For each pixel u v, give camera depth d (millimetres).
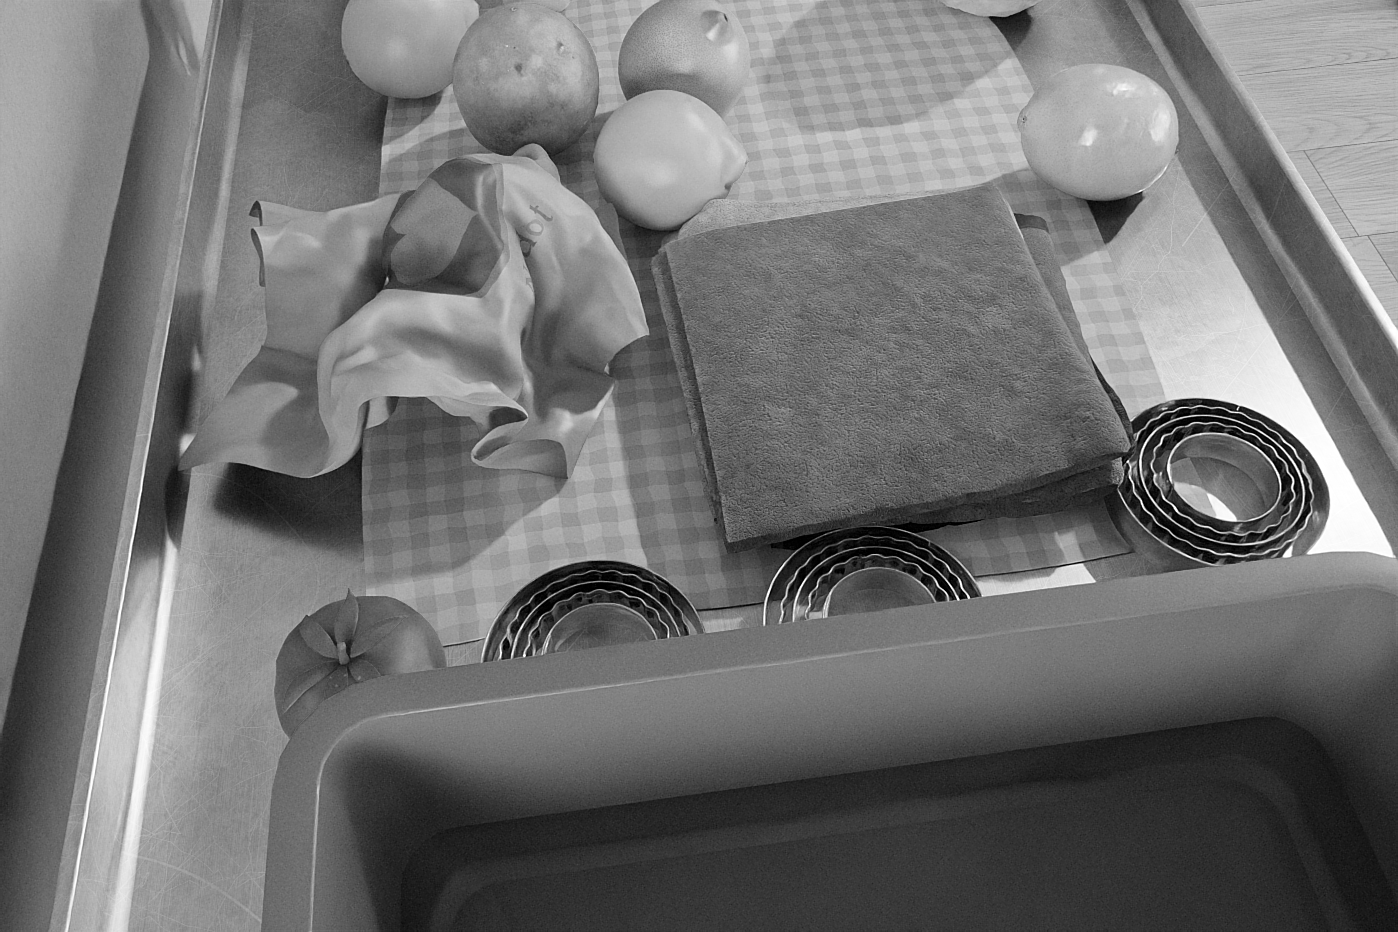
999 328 497
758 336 499
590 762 357
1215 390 517
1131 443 468
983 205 539
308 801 310
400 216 510
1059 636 336
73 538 546
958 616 334
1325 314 534
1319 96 1973
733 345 497
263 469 511
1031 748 385
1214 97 608
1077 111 541
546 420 509
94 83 632
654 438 512
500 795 365
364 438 517
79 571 548
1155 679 361
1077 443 457
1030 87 637
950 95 636
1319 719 379
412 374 452
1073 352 486
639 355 539
